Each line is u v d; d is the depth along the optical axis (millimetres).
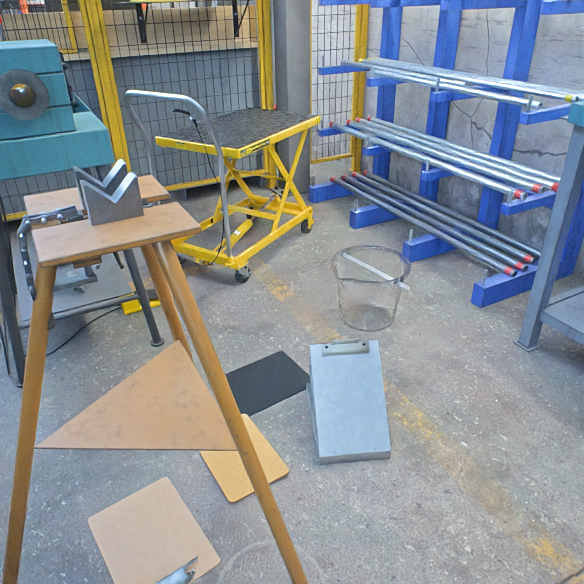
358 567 1220
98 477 1458
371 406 1505
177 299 864
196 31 2918
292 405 1695
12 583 1119
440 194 3112
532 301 1852
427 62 2933
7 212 2863
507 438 1557
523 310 2161
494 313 2145
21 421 962
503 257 2311
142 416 1079
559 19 2197
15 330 1713
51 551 1268
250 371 1844
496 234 2529
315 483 1428
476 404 1685
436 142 2744
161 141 2265
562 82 2256
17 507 1036
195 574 1209
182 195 3363
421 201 2959
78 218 844
